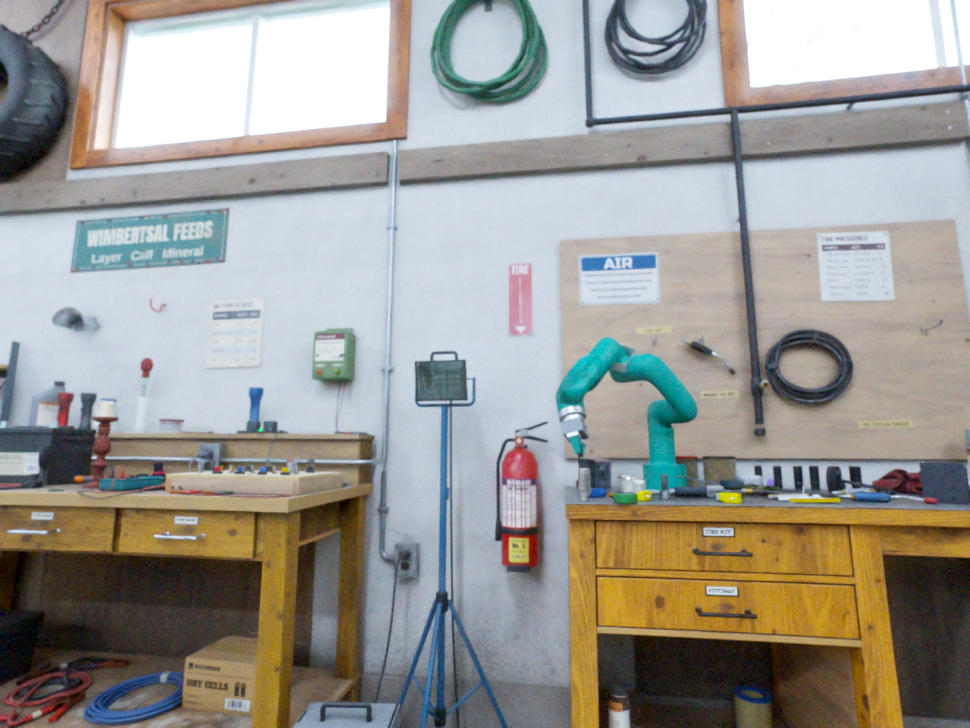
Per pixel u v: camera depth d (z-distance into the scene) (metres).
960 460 1.724
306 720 1.319
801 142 1.933
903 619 1.671
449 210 2.153
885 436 1.753
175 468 1.981
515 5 2.197
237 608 2.020
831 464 1.782
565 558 1.871
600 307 1.974
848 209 1.906
